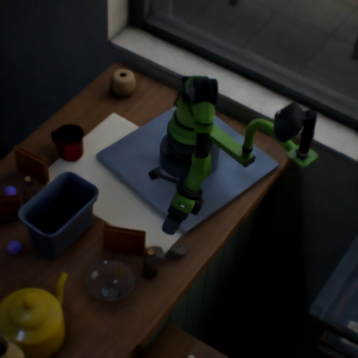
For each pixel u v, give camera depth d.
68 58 2.807
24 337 1.783
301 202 2.569
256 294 3.062
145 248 2.107
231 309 2.890
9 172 2.261
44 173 2.199
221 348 2.945
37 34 2.823
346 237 2.547
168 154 2.261
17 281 2.007
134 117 2.448
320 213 2.548
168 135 2.209
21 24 2.841
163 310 1.978
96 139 2.372
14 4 2.790
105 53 2.669
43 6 2.701
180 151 2.204
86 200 2.101
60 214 2.141
